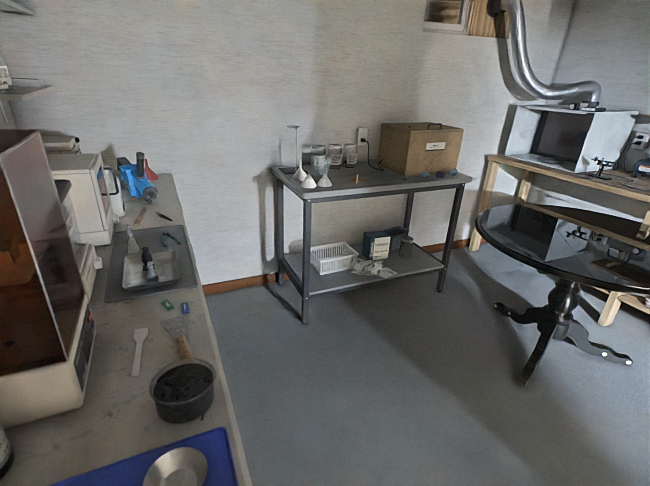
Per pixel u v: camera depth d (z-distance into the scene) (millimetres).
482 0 2635
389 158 2496
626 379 2080
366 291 2768
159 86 2022
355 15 2291
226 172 2353
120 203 1533
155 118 2074
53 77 1835
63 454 622
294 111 2373
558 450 1665
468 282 2955
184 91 2079
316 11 2192
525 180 3387
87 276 1001
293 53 2231
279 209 2523
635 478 1576
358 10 2287
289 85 2296
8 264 632
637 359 2233
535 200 3438
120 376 774
